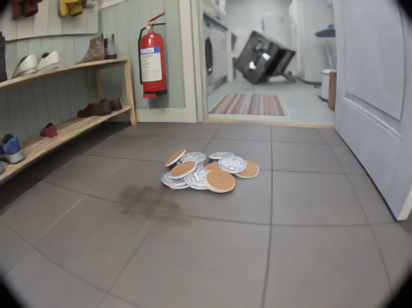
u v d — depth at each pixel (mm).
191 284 381
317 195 625
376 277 294
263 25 4722
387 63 496
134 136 1248
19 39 721
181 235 521
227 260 438
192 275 403
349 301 269
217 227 543
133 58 1372
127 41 1334
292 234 489
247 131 1222
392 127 515
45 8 807
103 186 745
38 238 459
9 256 360
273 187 695
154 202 656
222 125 1346
